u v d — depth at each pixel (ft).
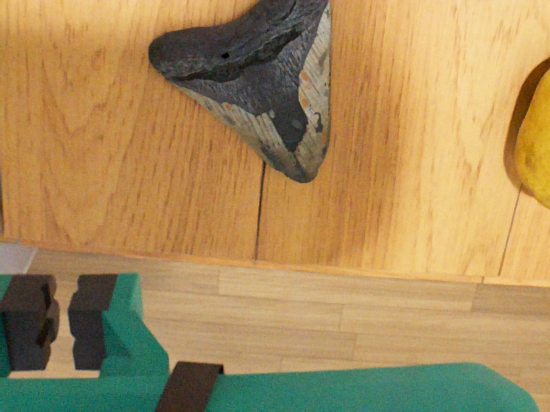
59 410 0.436
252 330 4.847
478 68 1.572
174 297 4.734
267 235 1.686
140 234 1.672
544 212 1.699
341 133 1.608
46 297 0.602
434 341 4.943
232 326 4.829
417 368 0.485
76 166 1.608
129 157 1.606
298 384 0.467
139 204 1.646
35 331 0.572
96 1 1.489
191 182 1.632
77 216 1.650
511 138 1.631
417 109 1.597
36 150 1.592
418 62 1.562
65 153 1.597
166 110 1.573
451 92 1.588
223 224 1.671
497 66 1.573
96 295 0.588
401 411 0.447
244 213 1.664
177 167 1.619
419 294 4.806
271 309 4.795
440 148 1.631
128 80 1.547
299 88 1.514
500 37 1.552
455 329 4.917
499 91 1.592
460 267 1.738
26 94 1.548
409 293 4.800
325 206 1.667
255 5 1.479
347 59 1.553
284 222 1.676
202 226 1.671
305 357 4.941
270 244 1.694
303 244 1.698
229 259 1.817
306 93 1.525
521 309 4.888
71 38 1.512
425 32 1.541
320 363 4.964
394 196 1.666
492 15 1.535
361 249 1.709
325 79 1.546
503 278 1.873
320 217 1.676
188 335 4.841
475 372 0.480
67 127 1.577
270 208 1.662
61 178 1.617
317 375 0.477
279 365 4.956
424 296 4.813
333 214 1.674
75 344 0.578
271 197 1.653
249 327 4.838
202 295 4.737
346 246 1.704
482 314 4.886
